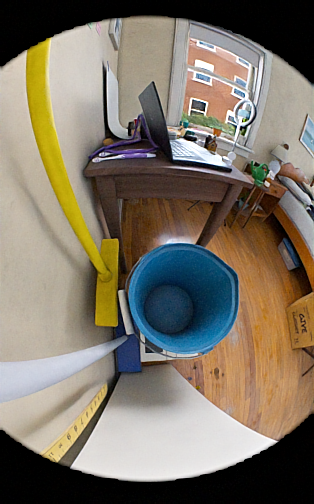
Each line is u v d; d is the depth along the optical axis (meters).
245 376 0.476
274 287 0.873
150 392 0.268
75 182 0.274
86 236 0.199
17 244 0.111
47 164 0.092
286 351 0.496
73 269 0.276
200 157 0.354
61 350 0.160
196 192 0.421
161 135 0.300
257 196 1.040
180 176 0.369
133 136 0.508
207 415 0.104
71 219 0.160
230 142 0.850
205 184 0.392
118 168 0.298
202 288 0.366
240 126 0.564
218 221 0.530
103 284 0.342
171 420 0.114
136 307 0.246
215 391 0.450
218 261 0.291
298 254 0.937
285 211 1.018
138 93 0.560
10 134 0.055
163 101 0.630
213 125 0.784
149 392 0.268
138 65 0.316
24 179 0.109
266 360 0.510
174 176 0.369
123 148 0.408
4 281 0.085
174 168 0.309
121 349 0.534
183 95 0.603
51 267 0.188
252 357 0.557
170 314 0.399
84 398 0.150
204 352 0.180
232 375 0.505
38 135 0.064
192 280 0.387
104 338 0.439
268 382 0.374
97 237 0.491
